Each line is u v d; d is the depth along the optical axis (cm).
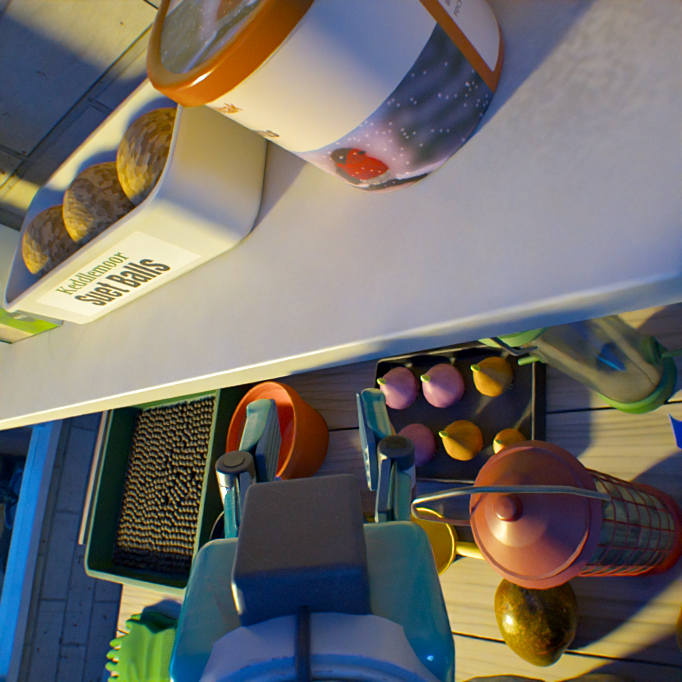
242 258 29.2
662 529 44.7
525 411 62.0
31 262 36.2
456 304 19.2
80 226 31.7
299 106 17.7
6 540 351.0
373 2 15.8
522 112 19.5
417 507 61.9
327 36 15.8
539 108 19.1
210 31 16.9
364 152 20.0
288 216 27.4
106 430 108.7
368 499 73.8
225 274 30.0
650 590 49.7
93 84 38.0
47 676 142.5
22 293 35.1
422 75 18.1
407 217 21.9
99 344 38.6
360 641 13.2
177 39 18.7
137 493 103.2
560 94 18.6
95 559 101.5
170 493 95.4
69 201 31.8
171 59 18.5
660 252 15.1
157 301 34.5
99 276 32.4
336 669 12.7
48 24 33.0
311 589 13.4
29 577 141.4
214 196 26.8
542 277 17.3
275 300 26.3
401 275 21.3
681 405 52.2
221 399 87.1
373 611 14.7
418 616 14.4
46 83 38.0
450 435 61.3
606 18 18.2
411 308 20.5
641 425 54.2
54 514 151.5
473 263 19.2
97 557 101.8
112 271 31.8
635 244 15.6
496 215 19.1
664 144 15.8
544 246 17.5
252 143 29.2
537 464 36.1
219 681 13.0
